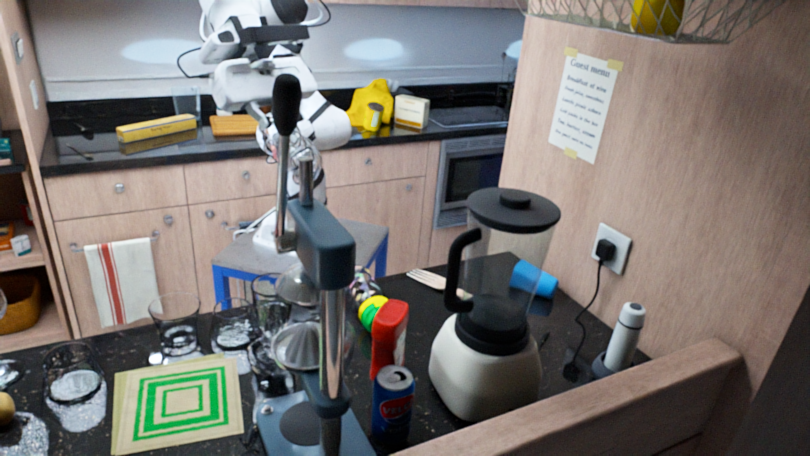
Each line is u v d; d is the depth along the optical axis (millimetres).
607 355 1030
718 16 878
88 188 1900
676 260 1019
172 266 2168
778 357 889
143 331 1073
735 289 923
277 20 1035
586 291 1243
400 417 831
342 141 1459
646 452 940
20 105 1690
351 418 885
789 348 894
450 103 2913
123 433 846
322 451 760
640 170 1061
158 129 2127
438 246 2758
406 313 911
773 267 860
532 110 1315
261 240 1561
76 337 2102
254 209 2218
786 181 823
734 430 957
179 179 2029
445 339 940
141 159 1923
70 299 2027
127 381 946
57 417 868
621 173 1104
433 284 1280
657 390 832
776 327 865
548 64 1242
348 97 2777
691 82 938
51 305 2443
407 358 1054
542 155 1307
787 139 813
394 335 879
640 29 831
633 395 817
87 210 1931
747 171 875
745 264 901
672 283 1034
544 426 751
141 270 2063
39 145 1883
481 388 876
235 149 2060
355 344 1081
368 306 1091
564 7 1172
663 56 978
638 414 859
